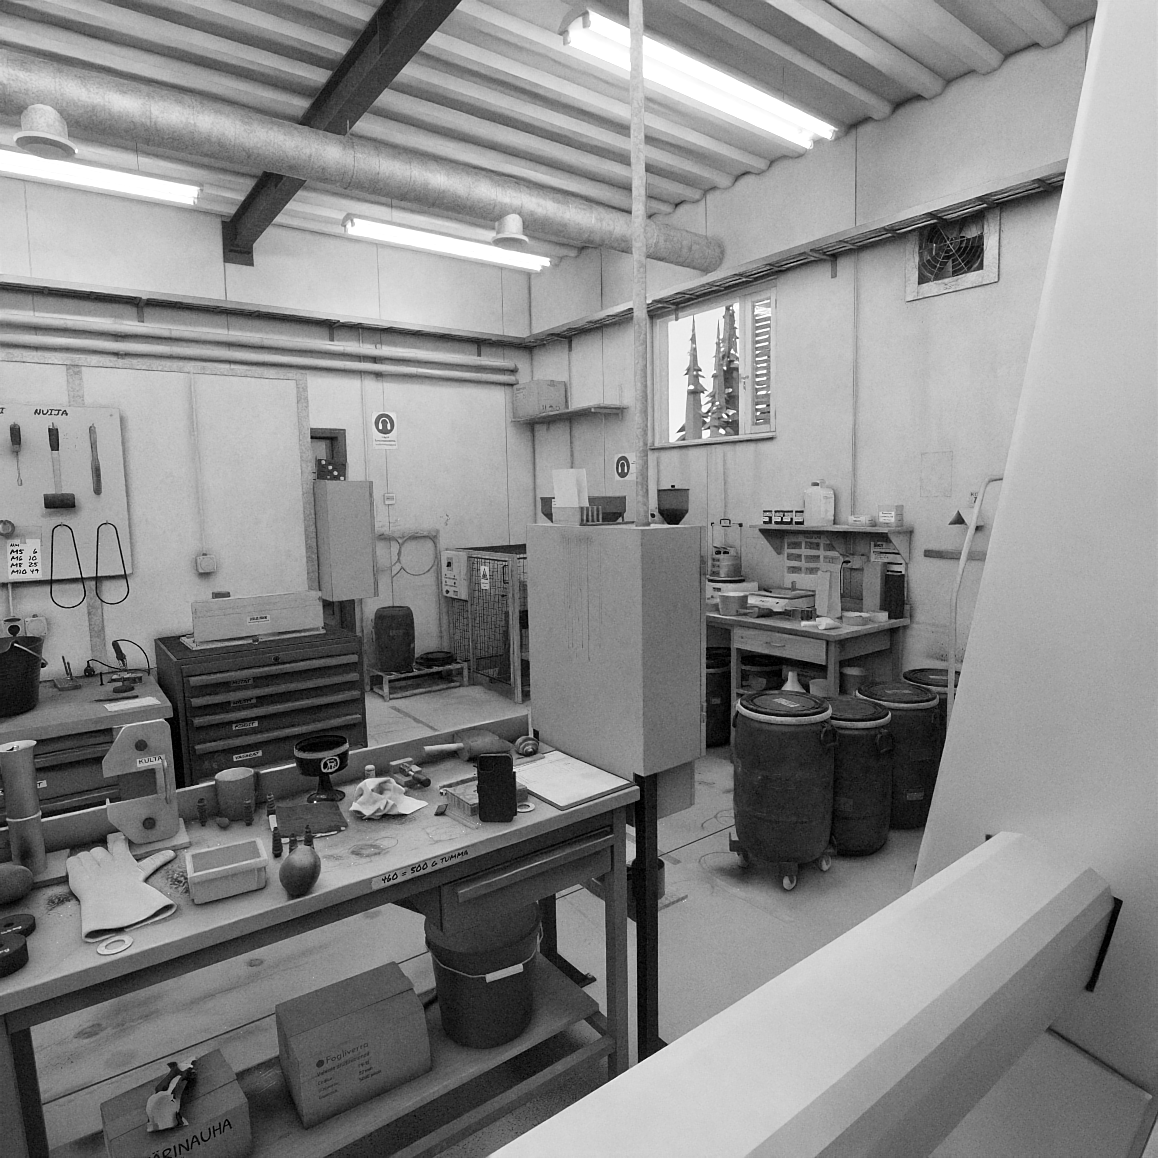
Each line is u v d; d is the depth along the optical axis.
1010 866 0.174
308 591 3.066
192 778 2.775
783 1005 0.128
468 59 3.304
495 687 6.075
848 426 4.242
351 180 3.427
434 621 6.394
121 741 1.435
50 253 4.568
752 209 4.649
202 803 1.579
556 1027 1.855
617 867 1.782
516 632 5.541
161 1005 2.260
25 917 1.205
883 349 4.027
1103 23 0.159
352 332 5.769
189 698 2.662
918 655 4.015
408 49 2.900
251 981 2.377
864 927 0.151
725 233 4.841
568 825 1.683
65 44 3.071
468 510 6.509
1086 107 0.163
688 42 3.279
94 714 2.384
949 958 0.142
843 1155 0.107
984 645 0.193
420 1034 1.688
